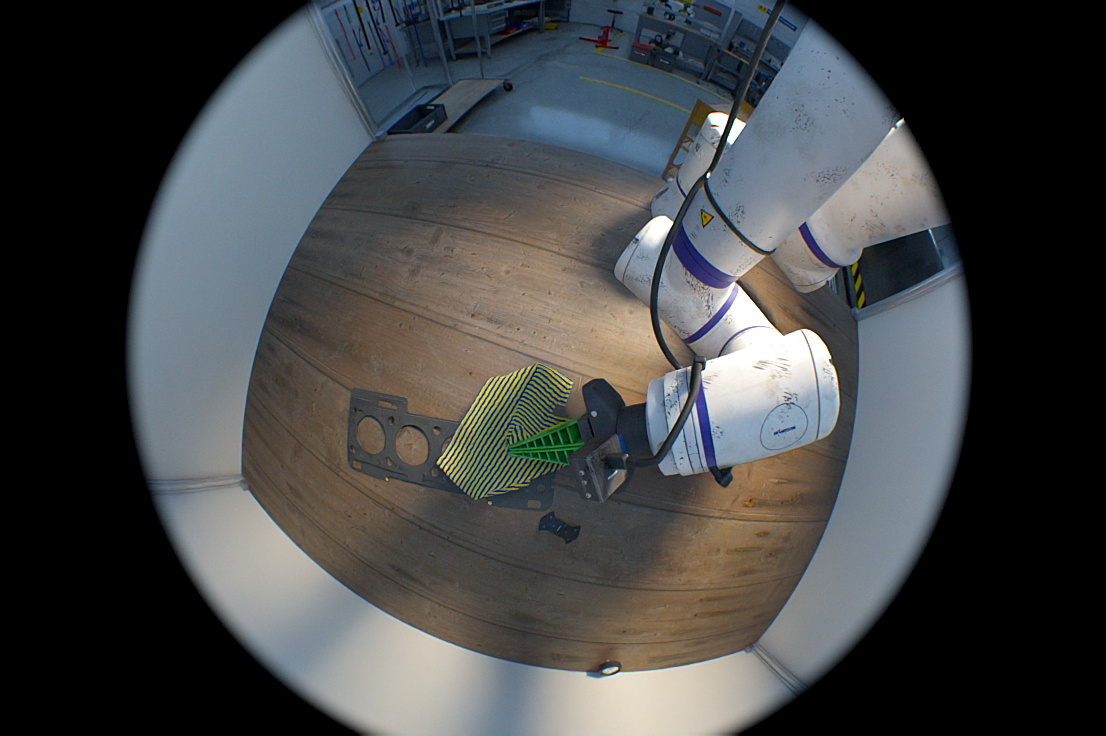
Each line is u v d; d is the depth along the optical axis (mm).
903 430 226
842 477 434
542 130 1717
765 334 200
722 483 176
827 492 429
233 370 392
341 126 454
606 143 1699
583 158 582
